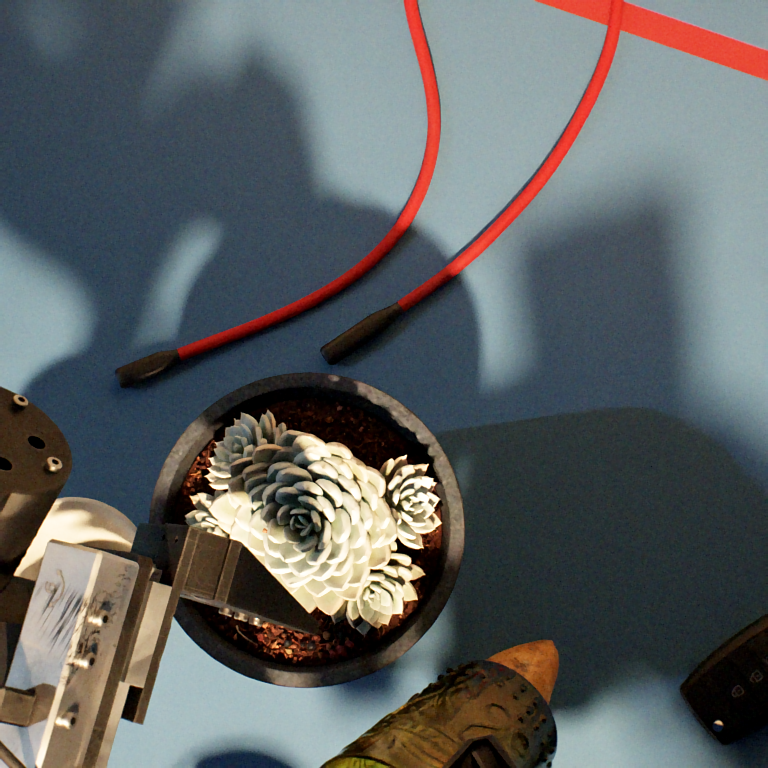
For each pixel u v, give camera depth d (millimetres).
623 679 1056
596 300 1095
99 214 1106
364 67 1121
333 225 1104
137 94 1119
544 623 1062
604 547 1069
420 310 1094
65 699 677
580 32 1124
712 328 1091
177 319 1094
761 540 1069
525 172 1109
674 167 1108
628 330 1091
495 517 1072
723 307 1093
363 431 961
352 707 1054
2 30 1127
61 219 1105
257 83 1119
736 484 1075
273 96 1118
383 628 940
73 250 1102
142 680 761
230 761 1049
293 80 1120
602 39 1123
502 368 1088
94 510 977
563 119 1114
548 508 1073
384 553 908
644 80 1118
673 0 1127
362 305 1095
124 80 1120
